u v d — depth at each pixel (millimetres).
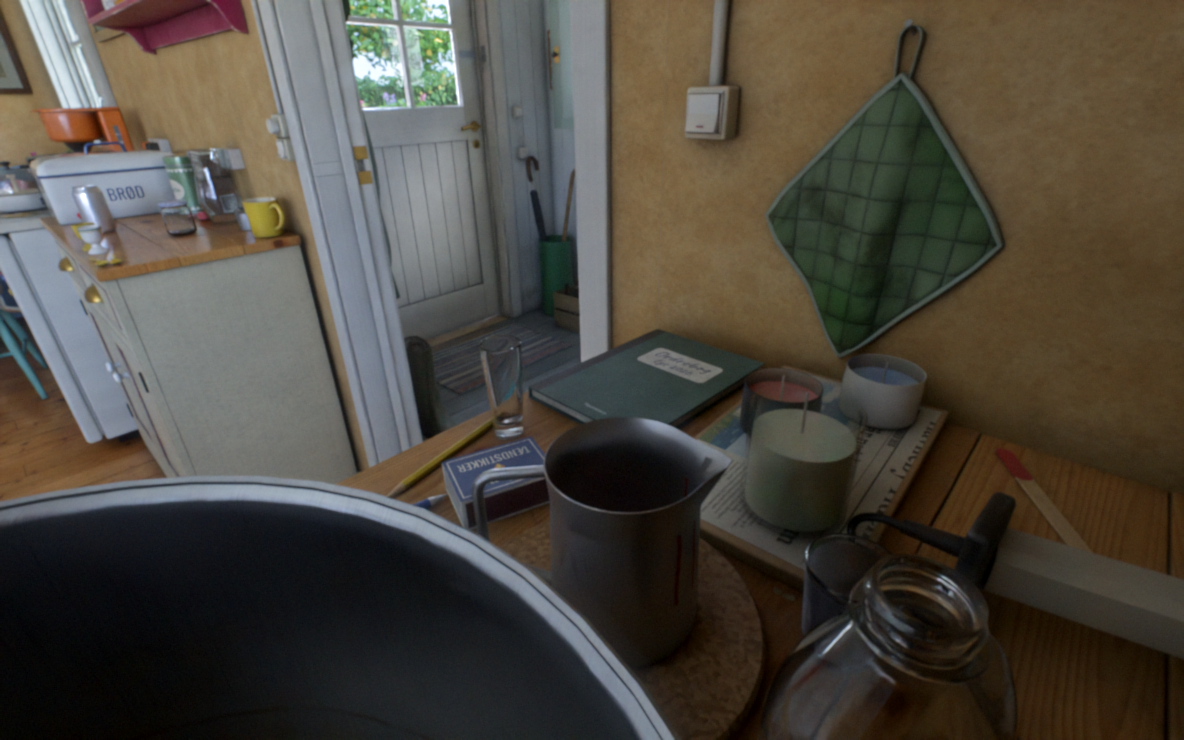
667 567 270
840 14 492
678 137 641
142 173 1750
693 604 304
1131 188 406
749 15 544
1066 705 282
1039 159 435
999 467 459
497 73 2754
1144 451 452
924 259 505
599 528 255
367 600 132
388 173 2611
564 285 3231
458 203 2932
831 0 493
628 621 278
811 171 545
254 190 1640
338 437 1742
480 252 3112
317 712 158
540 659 100
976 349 509
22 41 3245
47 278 1860
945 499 431
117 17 1550
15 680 132
